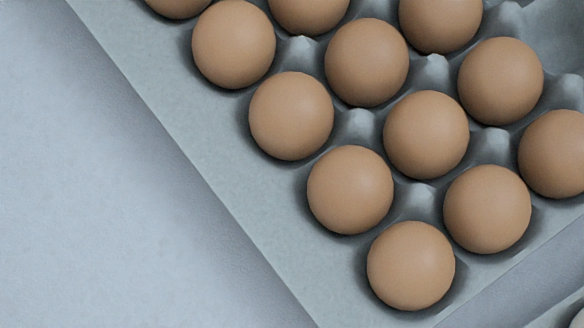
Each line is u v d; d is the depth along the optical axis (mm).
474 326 777
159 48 781
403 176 782
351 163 737
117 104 808
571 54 817
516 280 784
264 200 759
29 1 824
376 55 754
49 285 780
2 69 812
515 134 777
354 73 757
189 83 775
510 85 753
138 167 798
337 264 750
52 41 817
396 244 728
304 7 768
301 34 789
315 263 750
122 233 788
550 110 779
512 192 736
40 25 820
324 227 773
